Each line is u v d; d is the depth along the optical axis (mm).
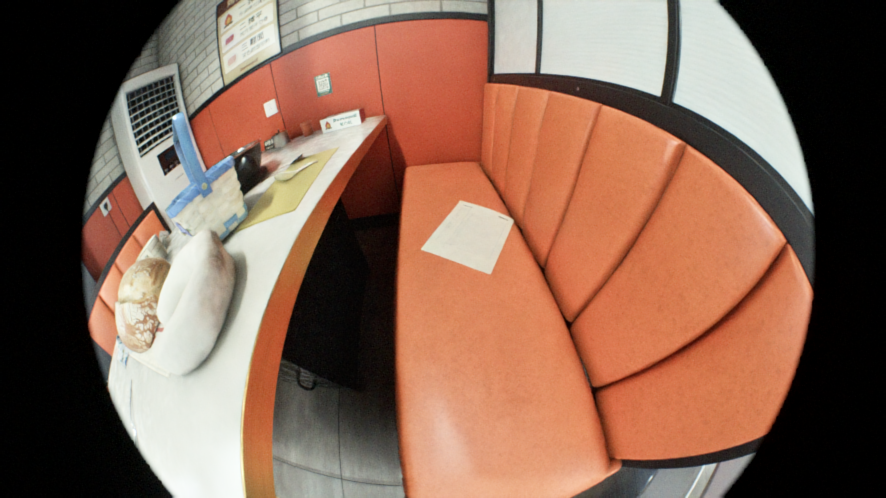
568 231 414
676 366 137
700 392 79
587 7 153
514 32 450
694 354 112
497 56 645
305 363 401
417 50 677
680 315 145
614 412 235
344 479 400
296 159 446
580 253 376
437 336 422
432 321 448
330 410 608
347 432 553
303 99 723
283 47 467
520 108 513
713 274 99
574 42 252
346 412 614
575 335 414
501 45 573
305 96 715
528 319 438
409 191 864
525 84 501
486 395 328
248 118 664
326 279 616
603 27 159
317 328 508
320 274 581
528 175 578
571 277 415
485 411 305
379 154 1055
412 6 492
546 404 301
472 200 776
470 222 684
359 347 826
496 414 299
